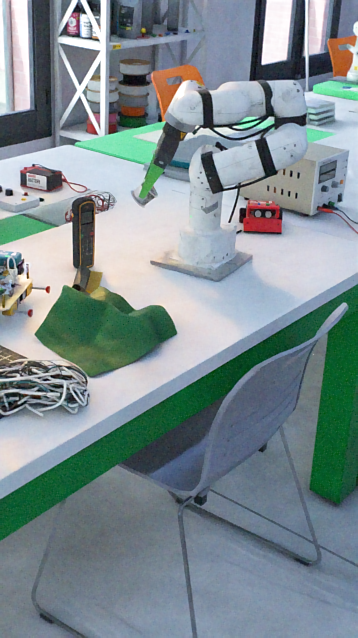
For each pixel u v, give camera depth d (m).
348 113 3.983
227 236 2.180
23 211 2.392
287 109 2.028
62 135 5.592
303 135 1.983
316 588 2.277
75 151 3.206
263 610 2.199
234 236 2.216
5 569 2.292
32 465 1.421
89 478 1.565
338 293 2.156
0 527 1.413
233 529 2.470
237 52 6.968
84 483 1.557
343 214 2.617
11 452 1.437
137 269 2.163
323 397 2.497
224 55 6.845
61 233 2.370
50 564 2.314
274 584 2.282
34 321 1.876
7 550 2.357
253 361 1.924
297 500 2.602
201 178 2.012
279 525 2.494
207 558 2.358
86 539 2.407
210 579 2.288
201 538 2.430
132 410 1.600
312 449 2.846
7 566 2.303
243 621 2.163
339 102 4.196
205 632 2.126
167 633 2.118
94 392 1.619
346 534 2.474
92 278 2.081
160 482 1.880
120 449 1.616
